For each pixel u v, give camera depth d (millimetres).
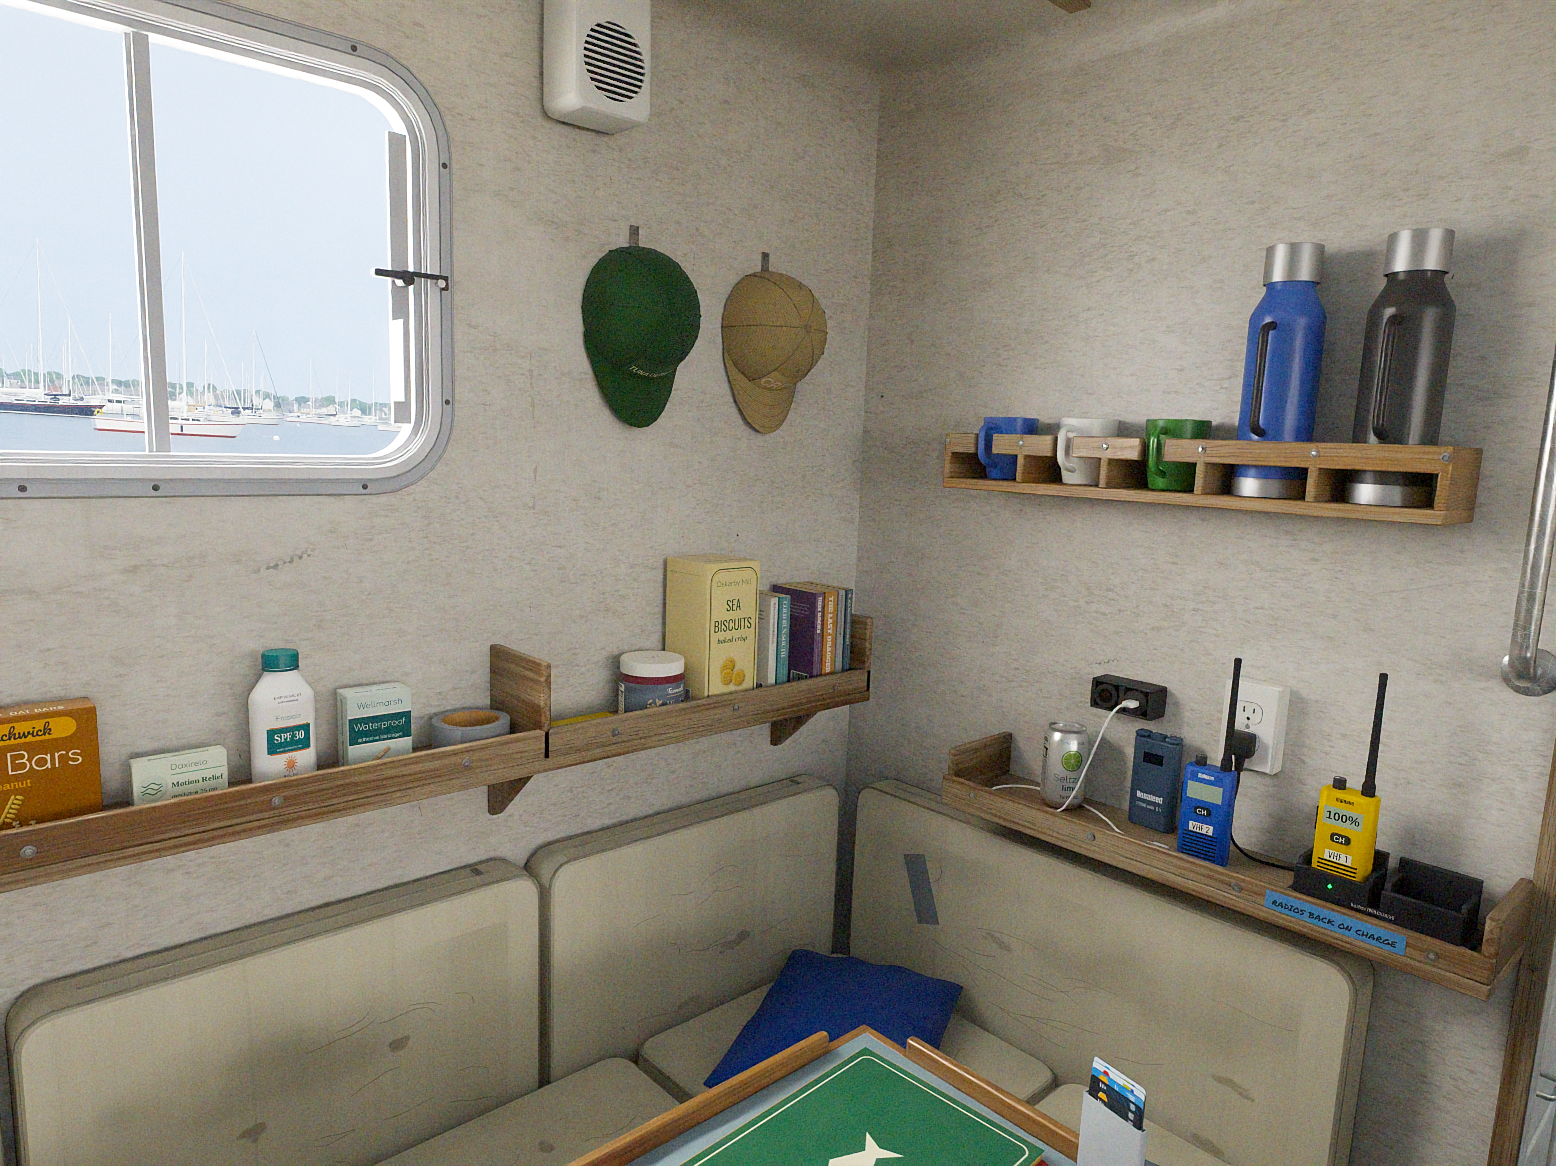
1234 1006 1328
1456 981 1068
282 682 1148
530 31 1324
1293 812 1343
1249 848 1390
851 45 1579
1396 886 1182
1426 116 1172
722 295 1598
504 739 1273
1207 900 1390
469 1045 1365
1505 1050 1178
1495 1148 1192
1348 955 1256
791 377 1619
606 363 1447
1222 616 1393
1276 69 1289
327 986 1219
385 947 1264
